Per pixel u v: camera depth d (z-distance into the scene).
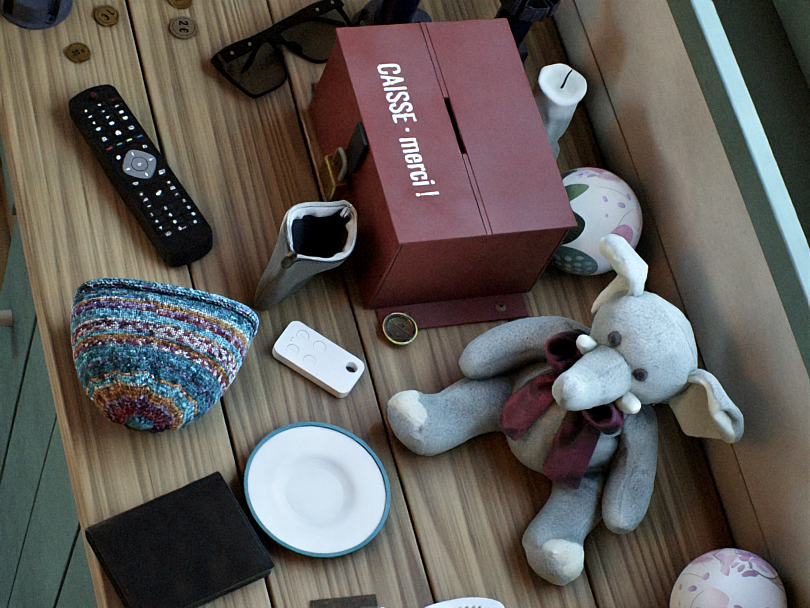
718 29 1.834
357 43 1.899
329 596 1.762
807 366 1.721
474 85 1.909
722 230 1.860
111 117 1.916
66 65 1.961
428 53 1.914
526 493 1.858
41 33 1.972
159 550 1.723
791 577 1.800
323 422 1.843
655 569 1.852
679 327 1.759
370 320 1.906
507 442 1.879
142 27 2.004
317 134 1.987
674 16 1.875
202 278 1.884
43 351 1.985
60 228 1.873
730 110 1.799
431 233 1.817
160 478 1.777
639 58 1.975
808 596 1.775
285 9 2.058
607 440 1.812
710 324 1.898
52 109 1.933
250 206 1.934
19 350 2.105
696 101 1.880
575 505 1.817
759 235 1.774
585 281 1.986
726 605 1.744
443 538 1.816
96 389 1.740
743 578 1.752
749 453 1.852
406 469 1.840
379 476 1.814
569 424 1.794
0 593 2.413
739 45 1.831
